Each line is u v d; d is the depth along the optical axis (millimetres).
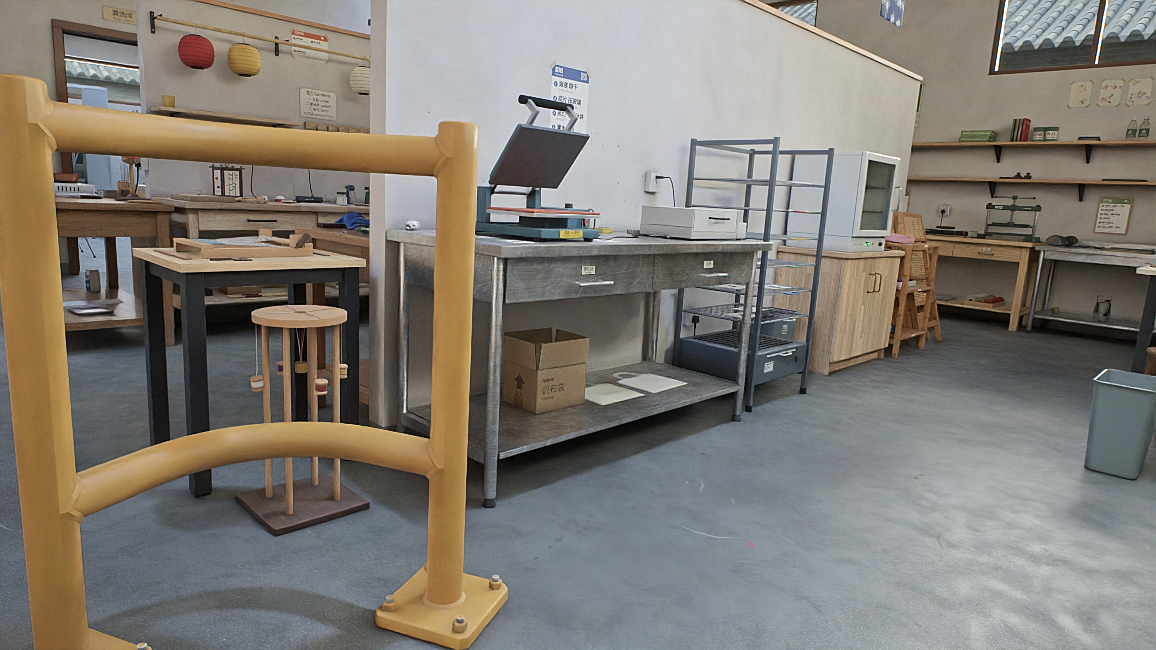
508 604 1621
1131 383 2872
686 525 2071
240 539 1842
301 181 4802
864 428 3105
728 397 3482
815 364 4110
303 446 1551
